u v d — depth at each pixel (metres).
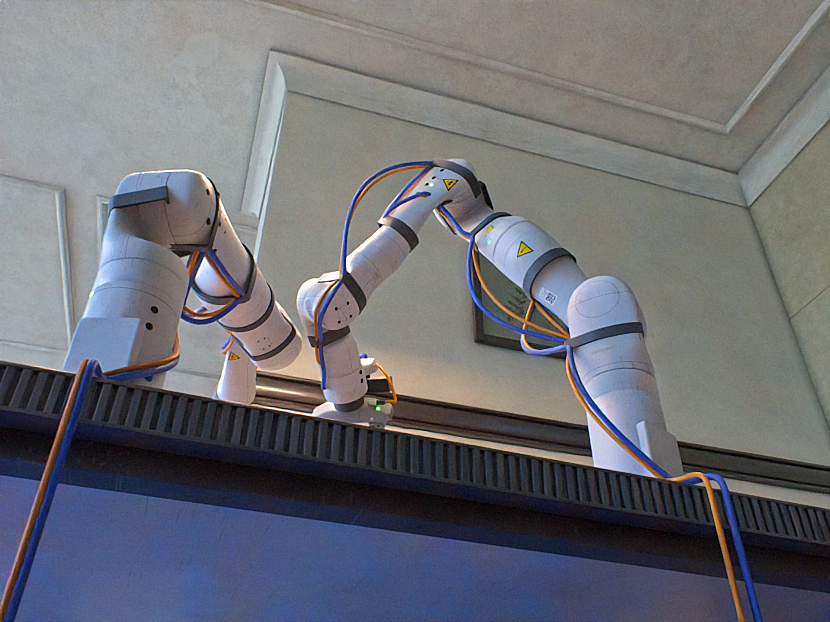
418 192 1.298
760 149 3.561
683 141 3.548
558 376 2.725
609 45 3.152
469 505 0.741
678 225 3.472
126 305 0.749
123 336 0.725
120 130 3.522
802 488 2.745
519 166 3.375
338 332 1.246
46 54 3.206
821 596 1.005
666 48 3.160
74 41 3.156
